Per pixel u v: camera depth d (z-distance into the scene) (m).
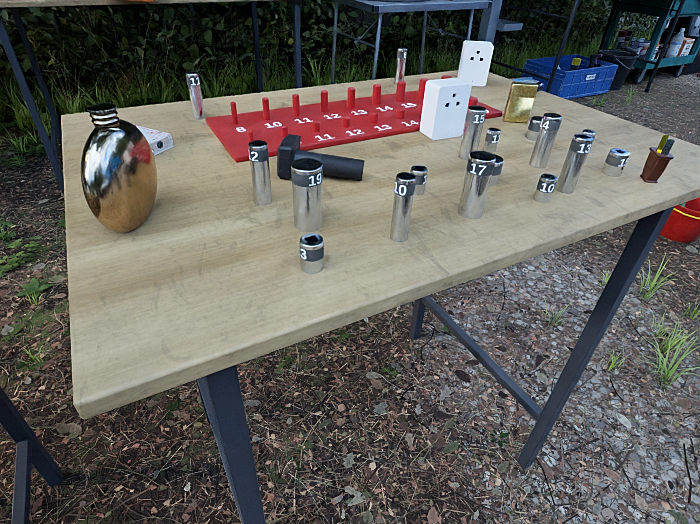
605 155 0.586
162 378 0.279
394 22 3.290
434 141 0.605
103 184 0.348
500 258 0.394
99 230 0.403
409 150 0.577
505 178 0.520
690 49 4.016
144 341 0.298
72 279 0.347
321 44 3.715
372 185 0.493
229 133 0.581
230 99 0.721
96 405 0.266
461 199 0.440
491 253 0.395
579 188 0.505
